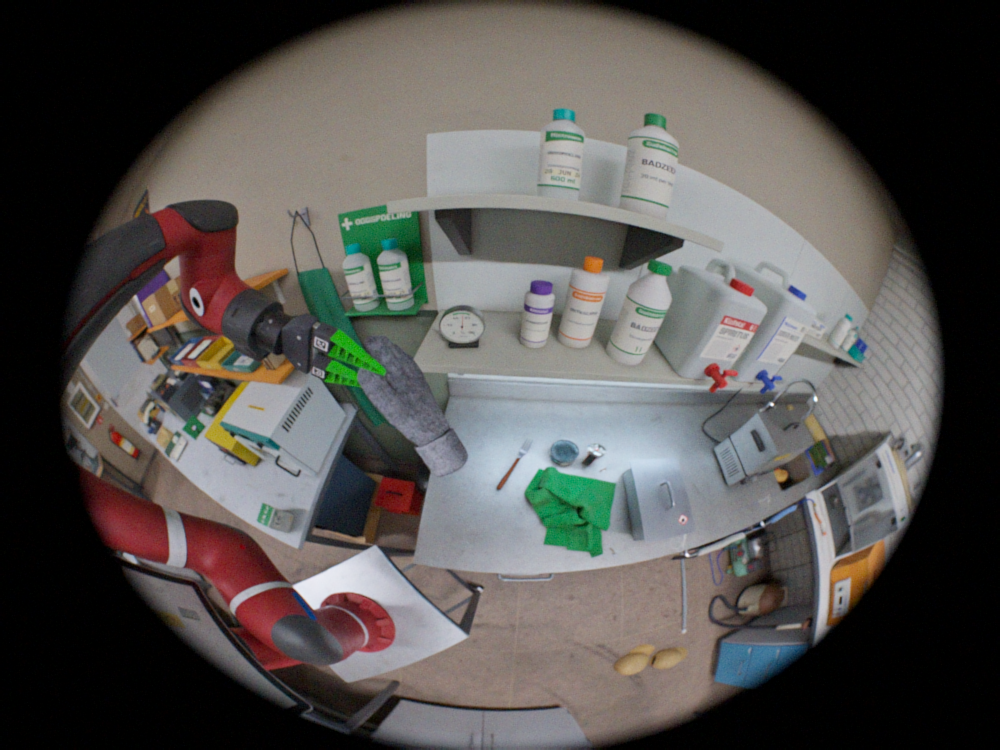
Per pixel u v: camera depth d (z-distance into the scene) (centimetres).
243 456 62.1
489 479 64.5
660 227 25.6
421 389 35.0
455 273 55.2
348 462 101.7
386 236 46.6
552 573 47.9
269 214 36.5
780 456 39.5
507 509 57.6
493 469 67.0
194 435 66.2
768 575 54.1
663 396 84.0
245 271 48.7
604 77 13.1
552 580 96.1
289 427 60.1
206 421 78.2
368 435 111.9
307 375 71.7
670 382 45.7
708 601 61.4
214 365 53.8
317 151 26.2
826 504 32.9
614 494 60.2
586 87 16.7
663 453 70.0
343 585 34.2
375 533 112.3
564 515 54.0
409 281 52.2
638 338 42.4
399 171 35.0
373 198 39.5
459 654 54.3
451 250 50.6
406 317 65.8
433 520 53.9
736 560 73.6
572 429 78.5
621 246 46.8
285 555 83.5
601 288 40.2
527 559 46.5
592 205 24.9
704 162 24.9
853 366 41.6
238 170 20.8
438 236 47.8
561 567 44.4
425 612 32.6
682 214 37.3
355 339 67.9
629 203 28.3
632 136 19.2
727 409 84.5
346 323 62.8
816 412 75.0
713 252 42.5
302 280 51.7
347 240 46.4
